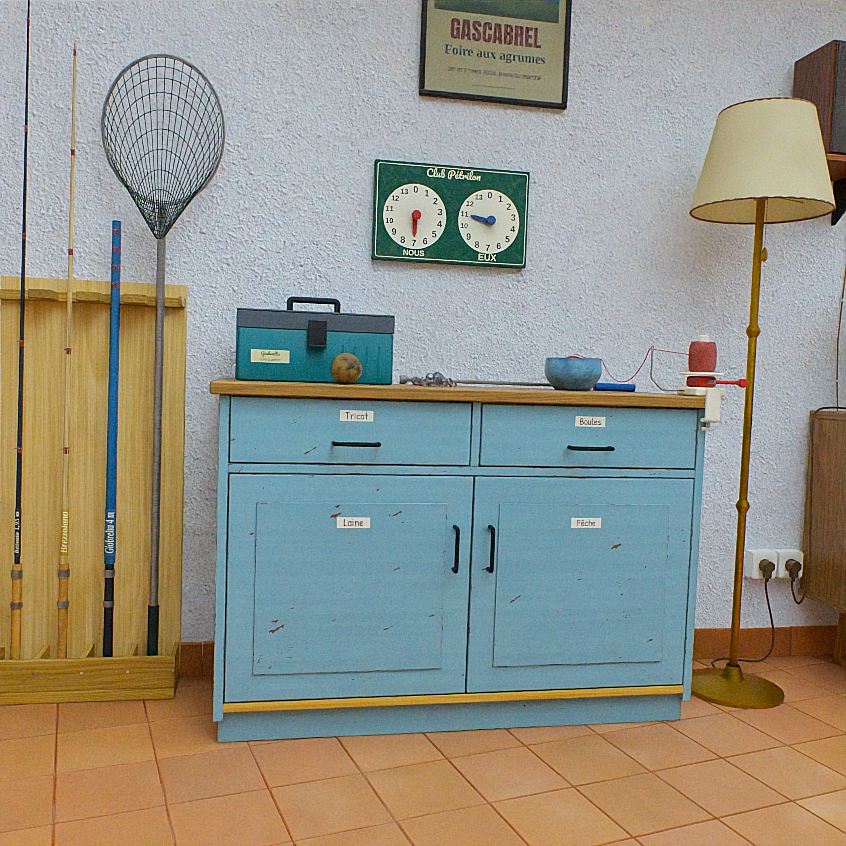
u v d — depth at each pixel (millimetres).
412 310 2323
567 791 1711
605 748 1916
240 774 1734
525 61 2326
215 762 1782
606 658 2008
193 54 2169
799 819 1633
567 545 1969
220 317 2226
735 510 2553
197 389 2227
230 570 1828
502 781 1743
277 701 1870
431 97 2293
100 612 2178
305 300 2078
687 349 2487
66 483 2082
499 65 2313
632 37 2390
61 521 2081
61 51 2109
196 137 2184
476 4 2289
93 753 1803
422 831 1543
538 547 1956
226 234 2215
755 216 2396
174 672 2107
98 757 1786
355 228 2278
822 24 2499
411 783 1722
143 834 1501
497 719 1997
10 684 2034
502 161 2343
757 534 2573
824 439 2492
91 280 2120
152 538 2119
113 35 2129
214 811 1586
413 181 2273
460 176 2297
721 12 2436
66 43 2110
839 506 2421
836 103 2304
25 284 2091
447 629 1931
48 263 2136
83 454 2144
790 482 2583
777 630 2597
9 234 2114
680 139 2439
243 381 1850
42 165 2118
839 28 2511
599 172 2399
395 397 1853
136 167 2161
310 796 1655
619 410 1975
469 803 1650
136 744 1852
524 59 2325
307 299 2079
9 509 2119
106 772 1722
